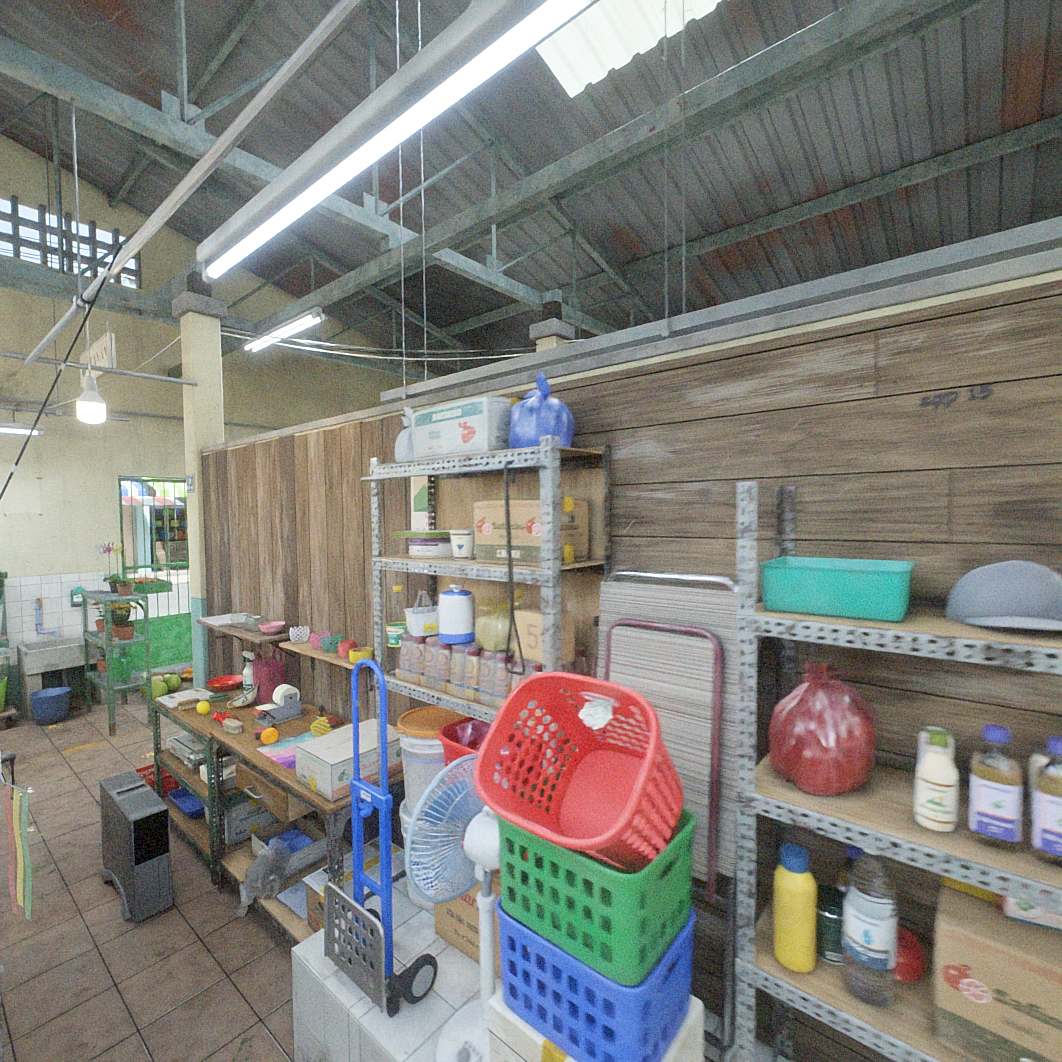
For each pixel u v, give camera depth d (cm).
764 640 134.3
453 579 219.6
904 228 467.1
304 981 175.8
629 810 96.3
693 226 500.0
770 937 124.1
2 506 516.0
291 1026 196.2
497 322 715.5
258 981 215.4
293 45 386.1
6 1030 196.0
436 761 194.9
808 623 107.2
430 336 765.0
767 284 564.2
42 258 538.3
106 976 218.6
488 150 450.1
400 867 228.3
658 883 105.3
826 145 402.2
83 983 215.4
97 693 545.6
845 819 104.6
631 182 461.1
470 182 486.9
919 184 423.0
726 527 147.9
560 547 161.3
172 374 607.6
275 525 319.4
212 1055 185.9
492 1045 122.5
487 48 77.6
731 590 147.7
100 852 299.7
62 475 549.1
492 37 75.8
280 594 318.6
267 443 322.2
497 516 165.8
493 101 406.2
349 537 268.9
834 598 108.2
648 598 148.0
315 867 259.9
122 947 233.2
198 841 286.9
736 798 117.7
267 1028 195.8
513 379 195.7
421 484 230.5
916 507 120.5
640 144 233.8
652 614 146.9
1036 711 109.8
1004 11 306.9
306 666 301.6
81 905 258.9
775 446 139.1
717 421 148.5
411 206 528.9
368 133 94.6
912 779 119.4
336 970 172.4
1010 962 91.6
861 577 105.0
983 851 94.1
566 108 403.7
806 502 134.8
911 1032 101.2
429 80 83.2
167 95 253.2
